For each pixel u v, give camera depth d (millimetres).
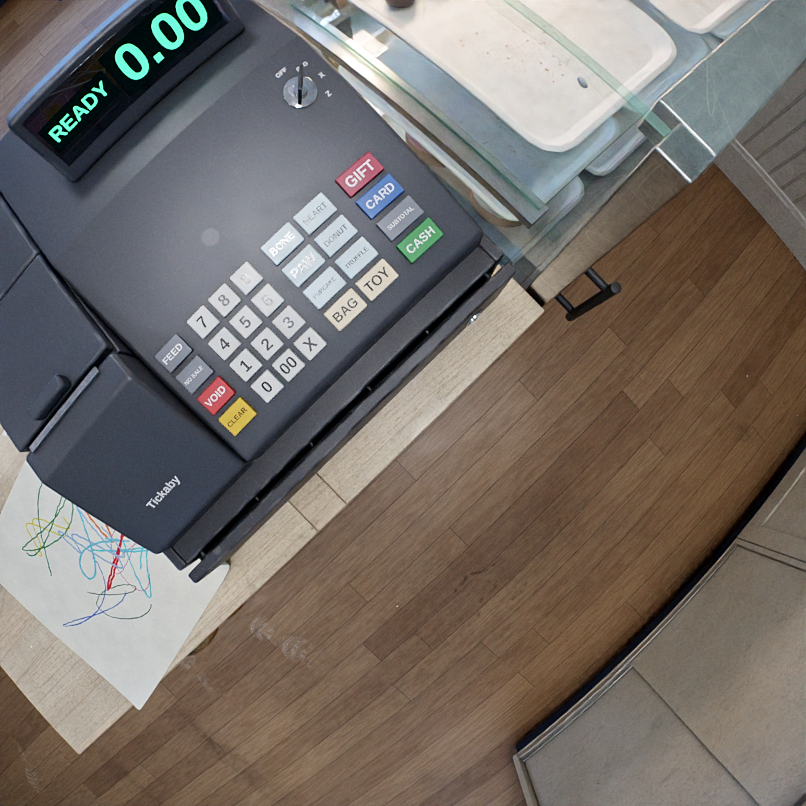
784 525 1206
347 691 1425
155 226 348
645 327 1463
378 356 425
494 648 1430
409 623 1433
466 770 1414
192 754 1416
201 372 371
